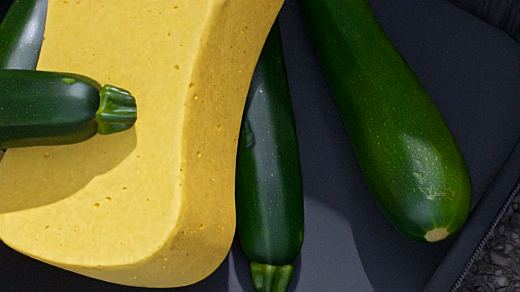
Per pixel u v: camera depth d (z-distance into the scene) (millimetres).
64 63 667
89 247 630
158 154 626
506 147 720
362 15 711
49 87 622
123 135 638
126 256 619
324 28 712
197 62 632
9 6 762
